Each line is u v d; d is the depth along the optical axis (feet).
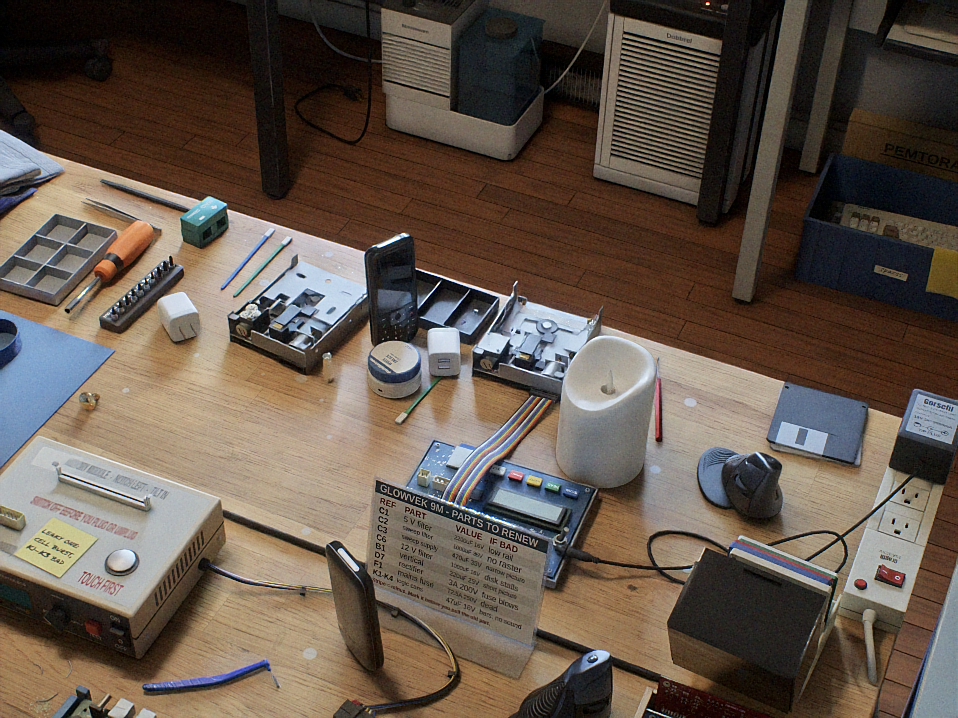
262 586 4.487
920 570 7.872
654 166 10.177
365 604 3.998
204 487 4.780
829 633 4.396
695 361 5.299
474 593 4.327
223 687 4.213
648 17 9.469
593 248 9.861
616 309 9.399
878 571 4.458
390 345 5.146
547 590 4.506
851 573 4.449
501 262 9.722
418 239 9.887
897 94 10.245
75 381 5.122
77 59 11.443
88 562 4.258
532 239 9.915
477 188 10.329
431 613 4.429
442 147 10.693
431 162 10.548
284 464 4.866
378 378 5.071
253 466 4.856
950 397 8.880
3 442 4.895
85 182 5.999
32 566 4.241
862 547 4.527
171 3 12.127
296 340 5.168
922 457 4.688
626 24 9.569
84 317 5.383
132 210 5.869
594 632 4.394
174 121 10.843
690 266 9.747
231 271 5.603
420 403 5.098
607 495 4.804
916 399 4.798
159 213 5.859
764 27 9.360
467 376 5.207
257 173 10.388
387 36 10.313
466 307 5.475
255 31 9.304
